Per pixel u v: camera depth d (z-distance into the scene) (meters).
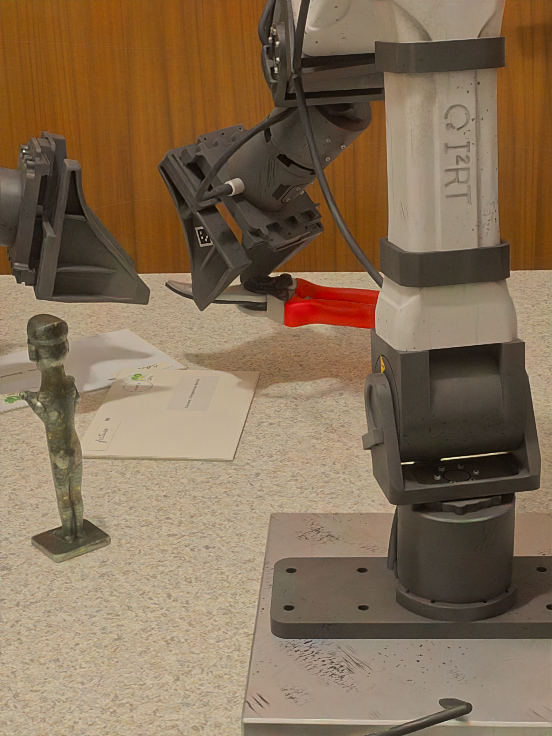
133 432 1.024
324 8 0.844
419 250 0.700
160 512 0.912
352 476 0.953
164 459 0.984
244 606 0.801
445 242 0.698
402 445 0.720
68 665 0.750
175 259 1.515
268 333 1.219
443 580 0.733
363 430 1.023
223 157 0.953
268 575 0.807
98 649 0.764
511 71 1.414
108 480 0.958
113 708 0.713
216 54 1.430
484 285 0.707
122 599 0.812
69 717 0.707
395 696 0.693
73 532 0.869
